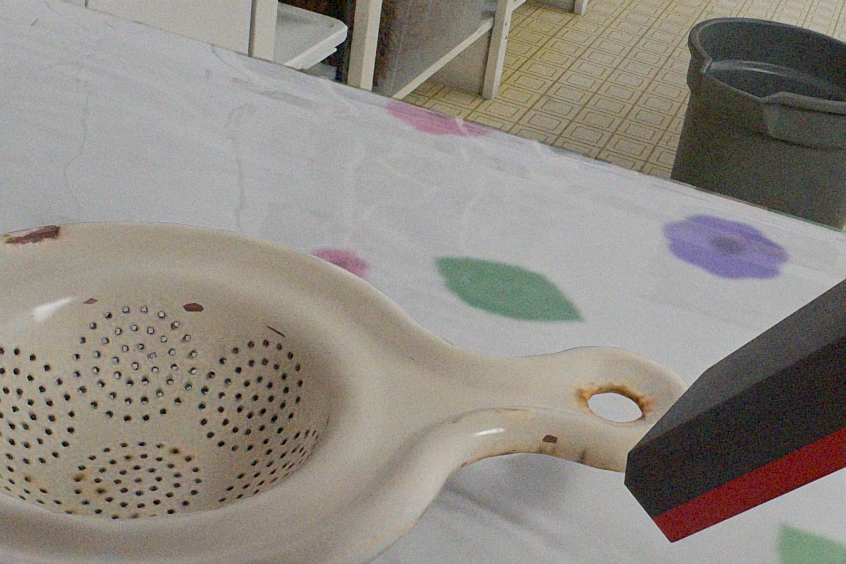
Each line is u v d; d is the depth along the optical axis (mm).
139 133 246
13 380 158
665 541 180
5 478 148
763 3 3105
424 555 165
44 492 152
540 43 2471
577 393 178
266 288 179
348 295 181
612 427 169
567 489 185
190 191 232
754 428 101
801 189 1759
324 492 146
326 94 284
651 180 286
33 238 171
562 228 255
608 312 231
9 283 163
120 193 225
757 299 249
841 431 97
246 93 274
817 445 99
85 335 168
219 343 175
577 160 286
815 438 98
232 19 1161
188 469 165
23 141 232
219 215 227
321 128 268
